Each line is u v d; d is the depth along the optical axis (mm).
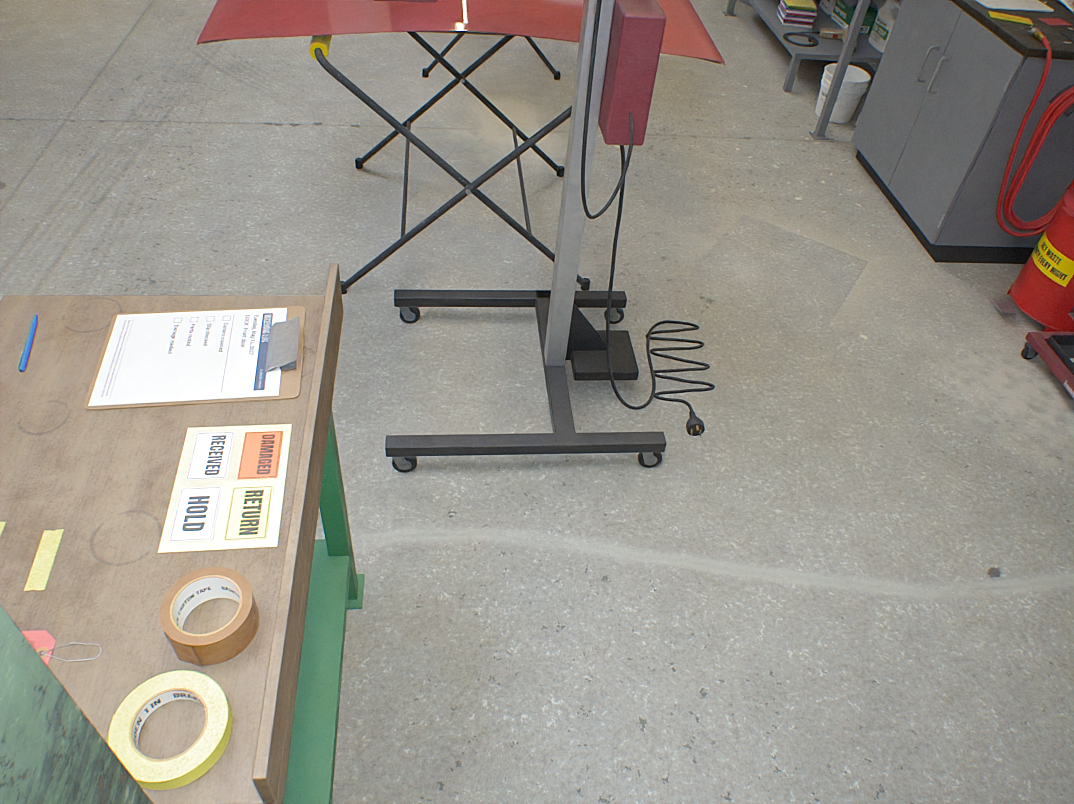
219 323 1337
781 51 4901
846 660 1978
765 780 1753
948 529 2302
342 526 1773
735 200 3548
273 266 2943
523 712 1823
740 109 4240
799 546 2219
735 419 2558
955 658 2004
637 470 2373
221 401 1213
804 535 2248
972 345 2934
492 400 2534
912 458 2495
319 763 1517
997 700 1929
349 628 1938
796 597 2099
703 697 1882
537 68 4413
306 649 1680
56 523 1038
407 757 1731
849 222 3493
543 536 2177
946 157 3137
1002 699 1932
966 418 2647
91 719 863
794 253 3279
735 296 3032
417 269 2997
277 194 3294
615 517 2242
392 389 2535
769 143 3979
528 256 3113
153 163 3398
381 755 1730
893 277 3212
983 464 2501
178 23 4504
